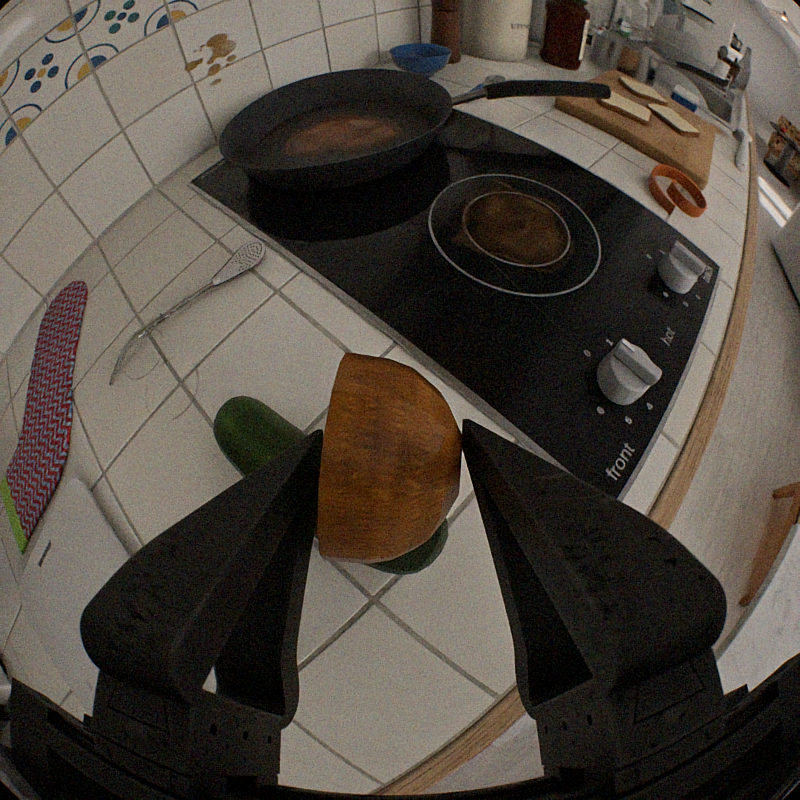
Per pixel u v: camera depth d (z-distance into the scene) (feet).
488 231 0.918
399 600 0.637
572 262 0.874
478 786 2.302
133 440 0.775
